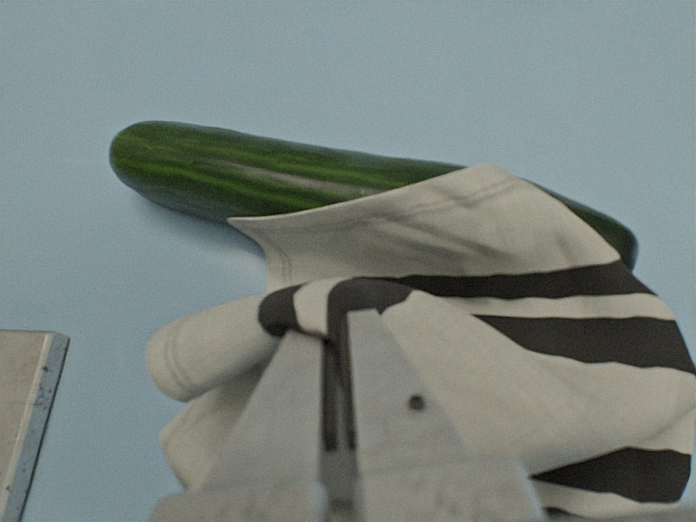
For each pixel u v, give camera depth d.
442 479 0.058
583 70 0.202
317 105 0.219
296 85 0.225
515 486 0.056
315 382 0.081
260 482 0.062
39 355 0.183
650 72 0.196
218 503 0.058
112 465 0.175
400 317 0.114
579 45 0.206
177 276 0.199
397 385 0.078
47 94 0.251
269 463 0.065
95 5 0.271
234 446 0.069
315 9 0.241
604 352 0.134
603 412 0.114
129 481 0.172
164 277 0.200
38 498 0.175
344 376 0.085
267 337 0.102
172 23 0.255
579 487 0.142
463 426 0.110
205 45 0.245
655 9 0.206
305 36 0.235
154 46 0.251
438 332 0.115
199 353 0.109
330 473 0.117
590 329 0.138
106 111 0.240
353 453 0.101
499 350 0.116
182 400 0.119
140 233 0.210
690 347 0.157
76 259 0.210
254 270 0.194
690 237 0.170
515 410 0.110
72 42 0.263
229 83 0.232
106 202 0.219
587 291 0.135
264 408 0.076
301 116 0.218
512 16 0.218
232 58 0.238
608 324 0.135
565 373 0.125
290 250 0.184
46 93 0.252
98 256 0.209
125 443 0.177
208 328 0.111
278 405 0.076
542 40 0.211
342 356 0.090
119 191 0.220
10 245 0.219
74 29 0.266
